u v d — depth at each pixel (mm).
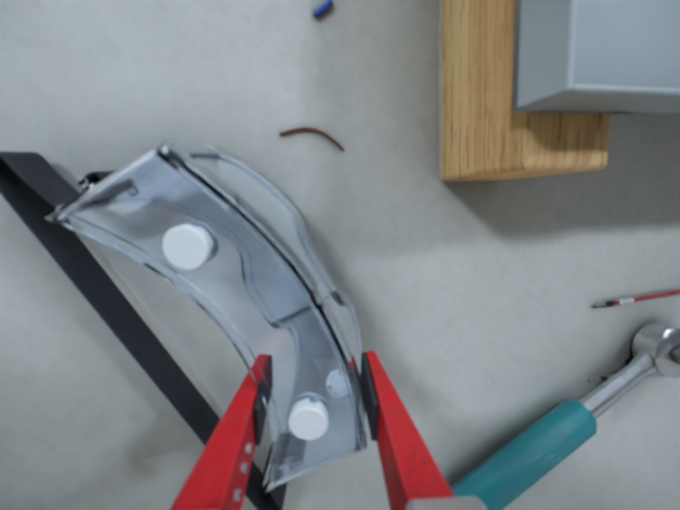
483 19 134
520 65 109
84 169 141
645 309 223
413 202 176
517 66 110
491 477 191
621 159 202
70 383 151
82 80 137
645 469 244
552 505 228
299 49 154
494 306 196
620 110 118
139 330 146
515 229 192
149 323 155
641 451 240
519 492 190
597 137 123
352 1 156
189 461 168
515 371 206
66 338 148
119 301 143
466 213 184
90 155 141
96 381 153
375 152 168
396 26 162
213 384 166
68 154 139
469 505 71
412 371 190
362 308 178
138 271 151
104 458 159
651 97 103
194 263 94
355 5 157
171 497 168
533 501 223
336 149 164
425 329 188
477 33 138
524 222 193
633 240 213
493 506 187
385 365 185
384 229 175
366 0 158
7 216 138
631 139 202
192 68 145
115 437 159
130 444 160
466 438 204
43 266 143
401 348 186
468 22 143
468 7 142
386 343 184
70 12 133
